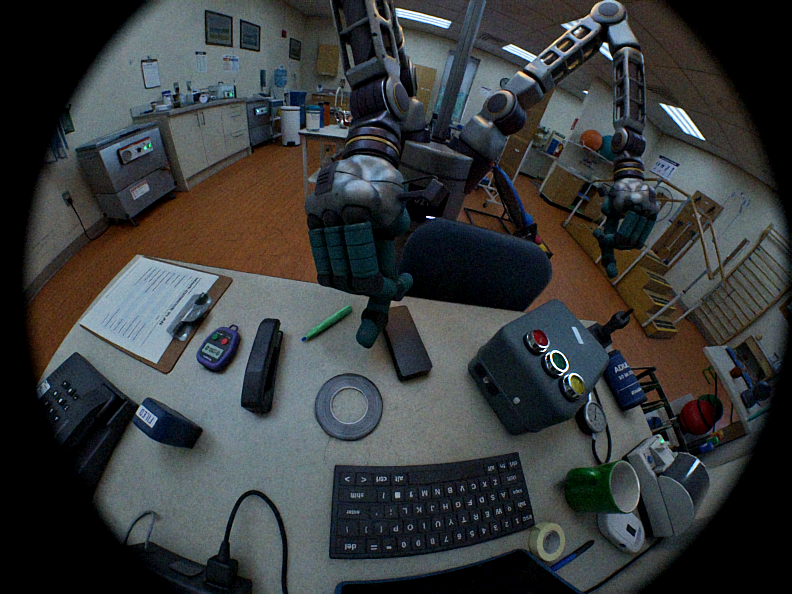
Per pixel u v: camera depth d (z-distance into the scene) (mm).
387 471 242
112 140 822
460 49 520
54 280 685
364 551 164
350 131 279
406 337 380
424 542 182
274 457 225
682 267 2859
